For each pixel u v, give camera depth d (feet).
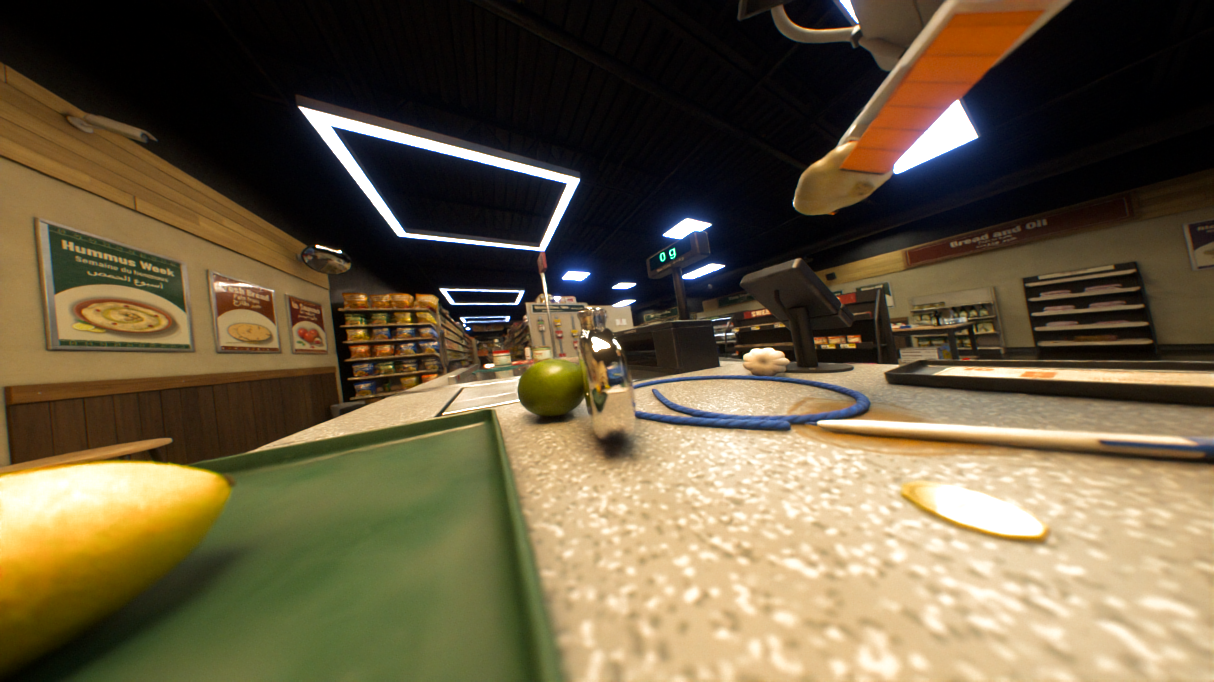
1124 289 10.036
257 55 5.775
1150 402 0.467
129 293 4.189
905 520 0.244
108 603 0.178
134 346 4.155
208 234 5.546
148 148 4.753
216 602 0.209
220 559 0.259
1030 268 12.262
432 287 24.970
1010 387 0.587
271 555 0.258
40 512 0.166
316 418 8.001
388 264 16.570
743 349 5.976
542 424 0.677
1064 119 10.016
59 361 3.427
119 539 0.180
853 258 17.981
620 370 0.412
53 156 3.604
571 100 7.473
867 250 17.283
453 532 0.268
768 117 8.783
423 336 10.869
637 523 0.272
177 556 0.209
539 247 12.817
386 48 5.927
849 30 0.579
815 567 0.204
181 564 0.257
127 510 0.188
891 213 12.974
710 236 18.506
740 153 10.410
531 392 0.663
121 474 0.202
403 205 11.829
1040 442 0.339
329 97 6.797
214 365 5.326
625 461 0.419
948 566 0.195
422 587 0.206
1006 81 8.126
